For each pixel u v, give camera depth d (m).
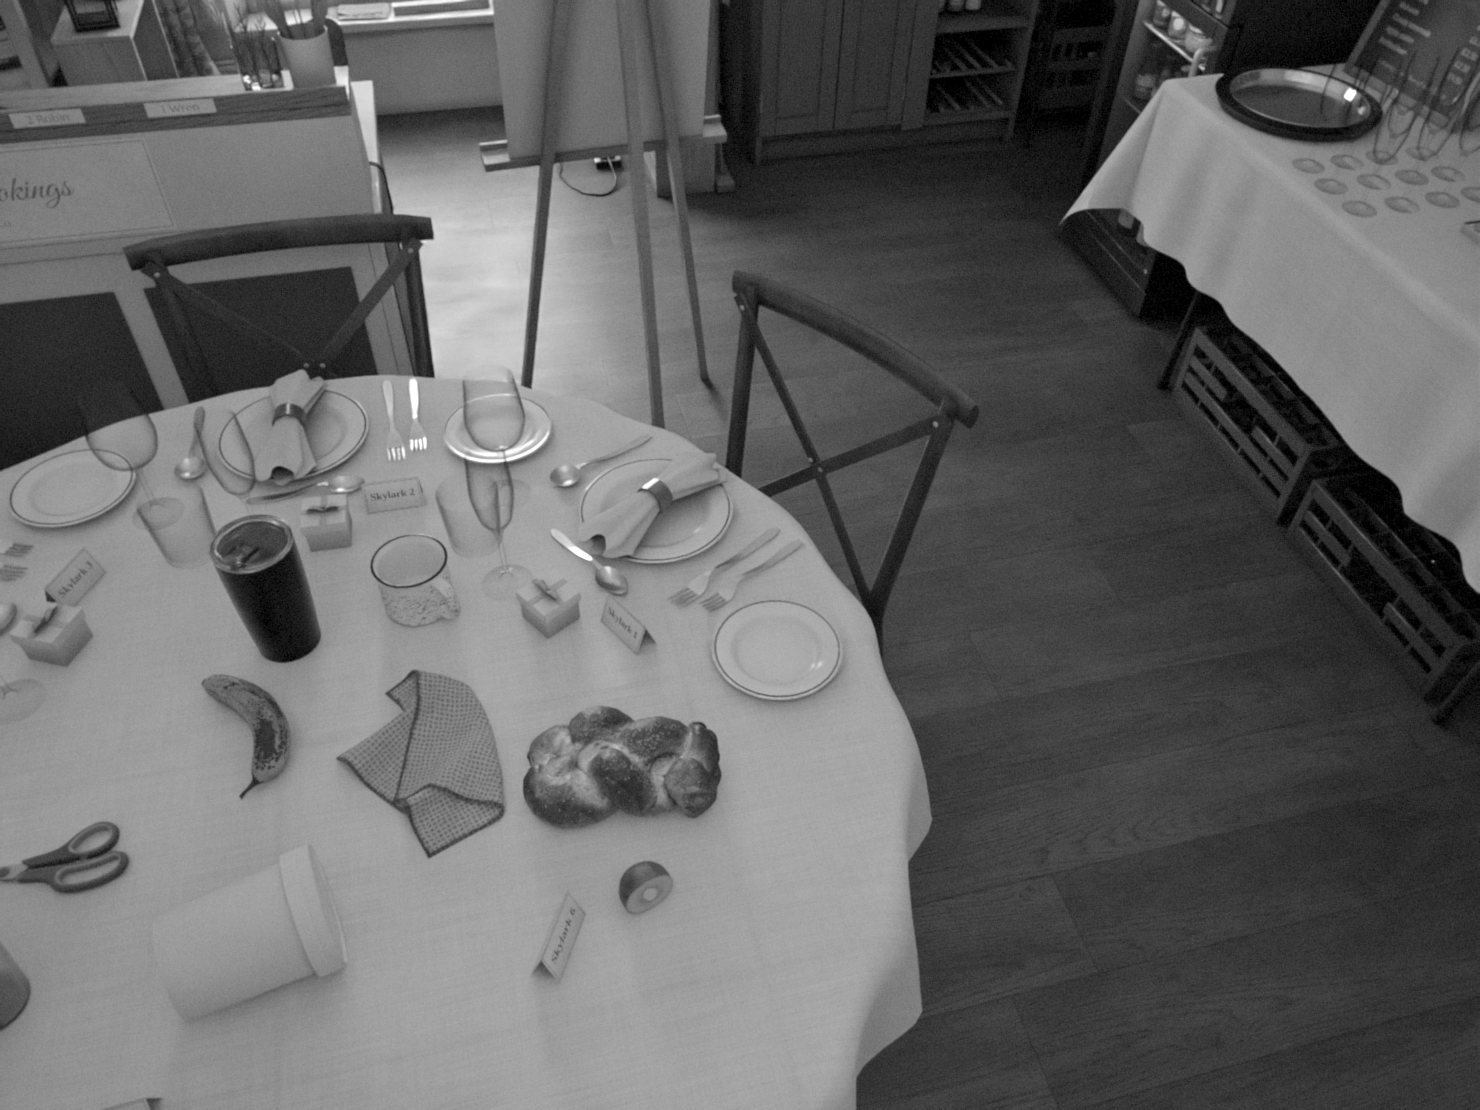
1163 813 2.144
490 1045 1.062
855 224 3.650
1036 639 2.439
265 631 1.323
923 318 3.285
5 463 2.128
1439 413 2.040
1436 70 2.508
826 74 3.718
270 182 1.890
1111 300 3.380
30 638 1.327
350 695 1.342
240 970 1.018
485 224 3.585
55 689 1.336
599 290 3.340
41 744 1.282
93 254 1.899
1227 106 2.505
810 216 3.678
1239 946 1.962
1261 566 2.613
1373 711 2.328
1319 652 2.436
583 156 2.409
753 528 1.560
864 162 3.950
